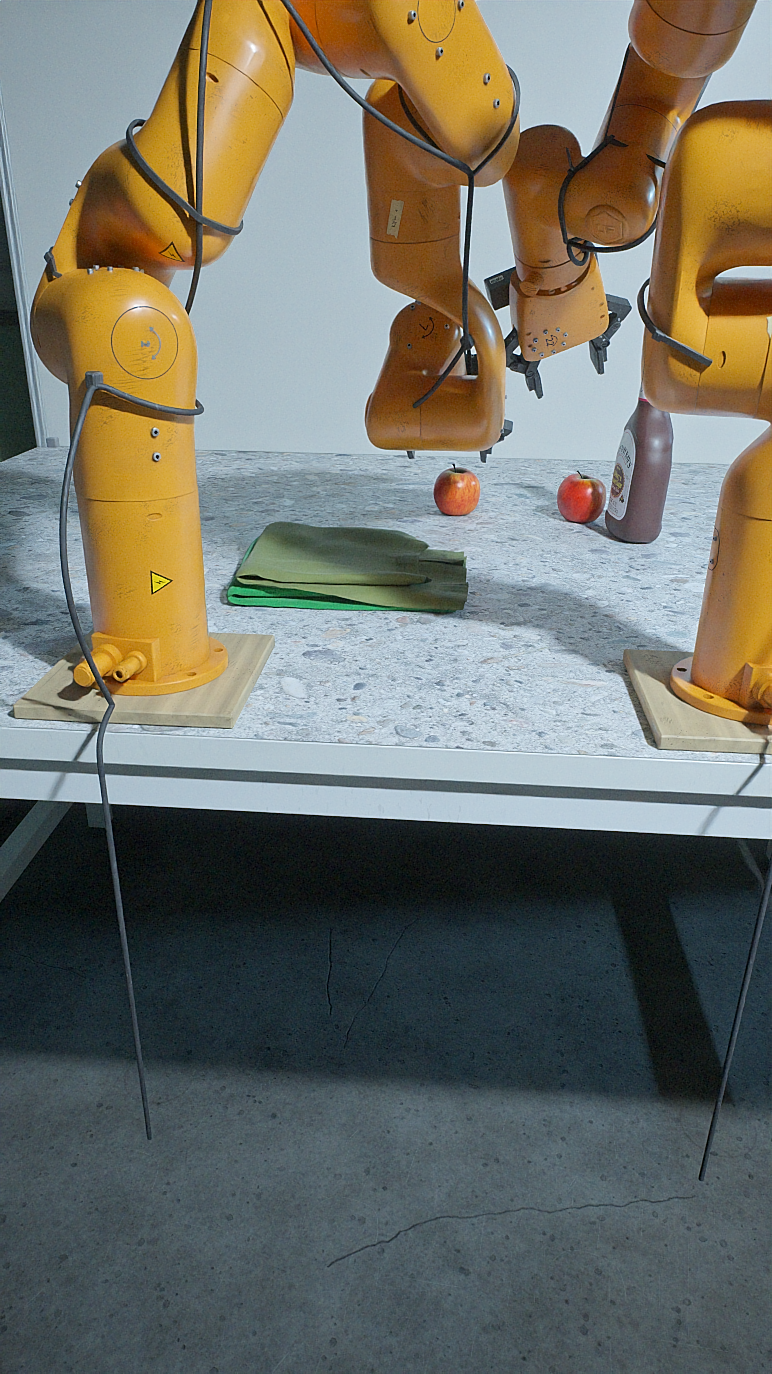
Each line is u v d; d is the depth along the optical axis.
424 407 0.920
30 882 2.004
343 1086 1.514
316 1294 1.207
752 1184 1.360
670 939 1.858
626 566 1.142
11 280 2.302
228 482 1.559
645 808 0.722
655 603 1.015
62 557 0.630
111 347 0.642
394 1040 1.606
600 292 0.978
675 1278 1.232
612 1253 1.262
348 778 0.732
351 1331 1.165
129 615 0.735
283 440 1.811
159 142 0.638
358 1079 1.528
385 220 0.812
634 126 0.810
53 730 0.724
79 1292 1.205
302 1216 1.306
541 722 0.744
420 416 0.925
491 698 0.784
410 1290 1.213
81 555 1.155
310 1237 1.277
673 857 2.119
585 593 1.044
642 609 0.996
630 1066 1.560
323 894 1.978
